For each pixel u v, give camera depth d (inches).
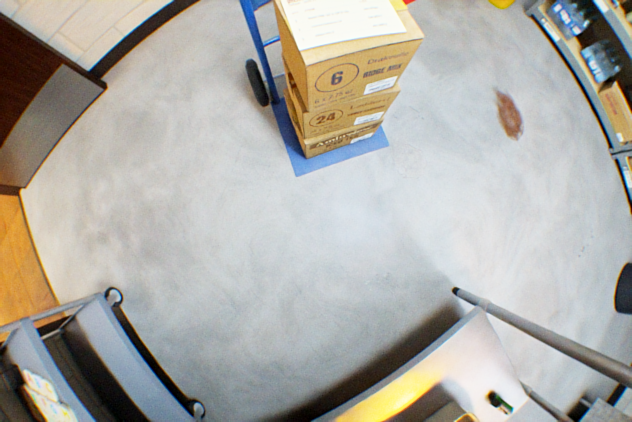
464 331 27.61
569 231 39.84
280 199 36.64
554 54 41.71
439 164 38.26
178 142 35.96
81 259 33.91
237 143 36.53
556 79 41.25
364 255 37.07
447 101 38.80
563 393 38.99
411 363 27.88
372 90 20.90
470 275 37.99
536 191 39.44
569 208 40.01
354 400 27.42
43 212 33.35
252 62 29.36
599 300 40.30
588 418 31.02
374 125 31.39
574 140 40.85
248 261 36.06
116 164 35.08
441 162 38.29
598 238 40.61
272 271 36.21
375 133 37.53
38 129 27.08
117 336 28.43
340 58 14.09
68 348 26.55
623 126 34.43
